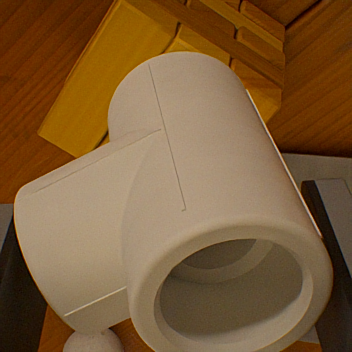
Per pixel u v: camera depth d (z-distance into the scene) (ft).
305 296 0.306
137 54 0.841
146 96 0.376
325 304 0.308
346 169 1.151
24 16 1.103
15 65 1.162
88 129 0.921
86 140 0.933
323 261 0.291
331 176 1.168
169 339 0.307
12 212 0.365
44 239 0.335
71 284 0.335
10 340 0.322
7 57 1.155
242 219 0.273
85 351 1.448
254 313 0.331
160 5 0.853
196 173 0.301
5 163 1.298
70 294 0.337
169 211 0.289
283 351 1.514
